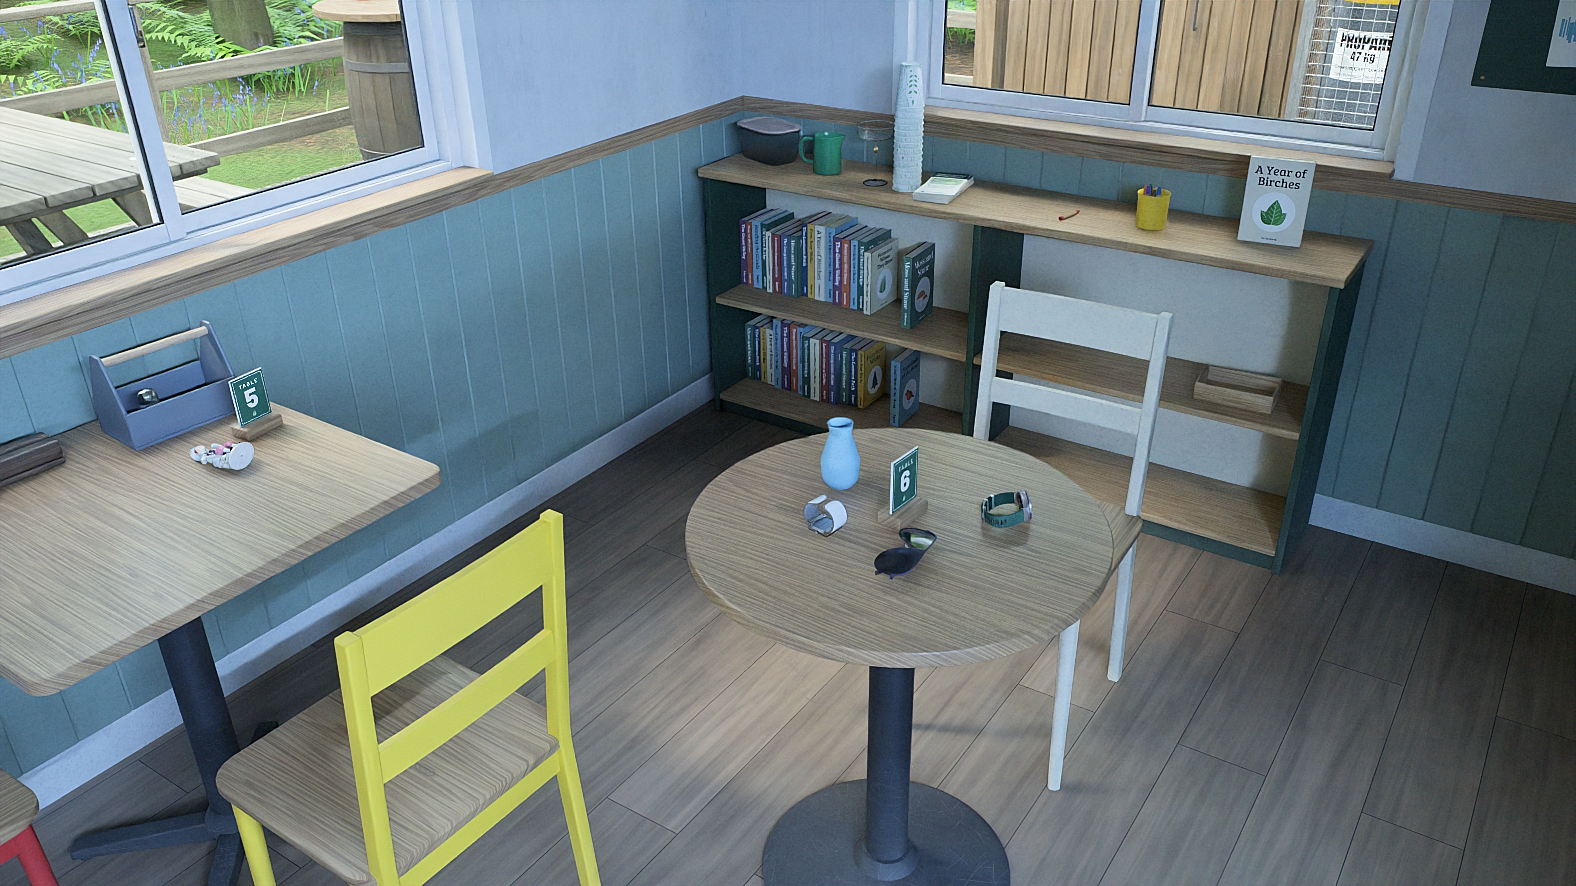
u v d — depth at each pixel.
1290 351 3.121
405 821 1.760
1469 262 2.821
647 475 3.591
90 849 2.289
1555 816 2.344
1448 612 2.930
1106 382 3.168
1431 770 2.459
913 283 3.450
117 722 2.518
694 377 3.932
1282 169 2.813
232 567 1.820
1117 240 2.943
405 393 2.940
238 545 1.874
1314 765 2.477
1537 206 2.698
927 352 3.405
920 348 3.412
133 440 2.146
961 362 3.695
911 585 1.750
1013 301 2.477
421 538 3.105
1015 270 3.421
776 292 3.776
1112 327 2.388
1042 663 2.783
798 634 1.651
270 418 2.214
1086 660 2.790
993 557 1.811
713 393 4.043
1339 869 2.237
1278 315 3.102
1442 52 2.687
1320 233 2.958
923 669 2.770
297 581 2.812
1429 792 2.406
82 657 1.632
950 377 3.740
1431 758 2.490
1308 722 2.592
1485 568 3.080
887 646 1.625
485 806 1.804
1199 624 2.904
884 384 3.880
